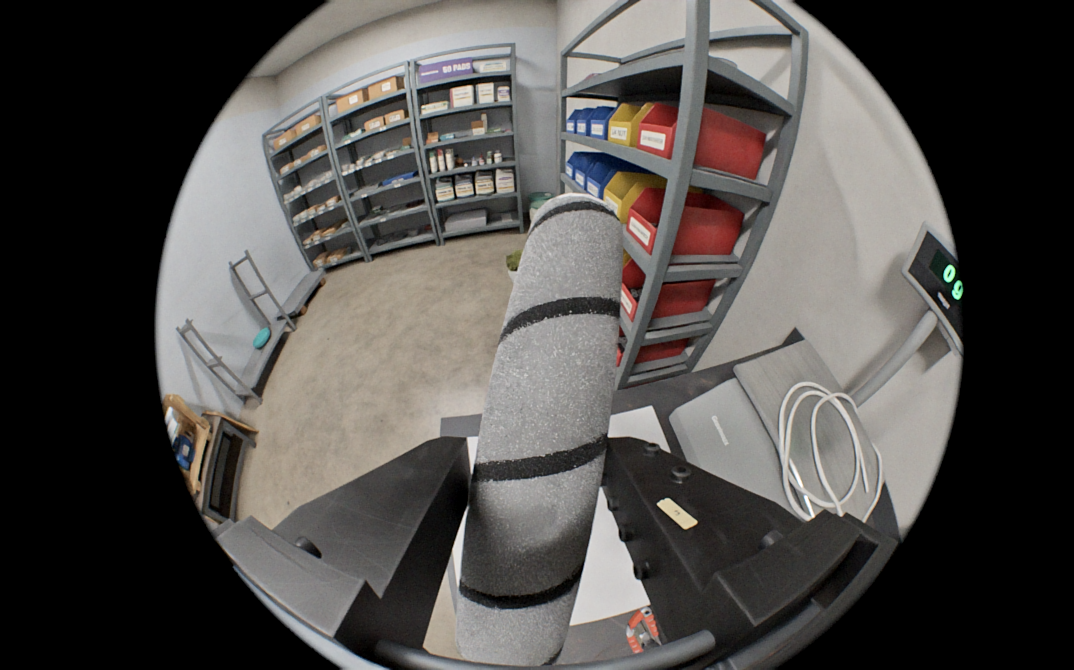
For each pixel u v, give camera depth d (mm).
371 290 2049
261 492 621
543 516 63
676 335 681
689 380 401
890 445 153
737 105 363
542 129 2269
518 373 81
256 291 1321
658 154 402
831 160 224
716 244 541
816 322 368
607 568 207
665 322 701
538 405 76
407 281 2124
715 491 52
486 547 59
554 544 61
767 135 351
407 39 1071
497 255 2396
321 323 1728
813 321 376
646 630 136
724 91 354
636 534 53
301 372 1337
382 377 1384
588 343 86
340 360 1453
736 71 197
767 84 265
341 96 1102
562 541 62
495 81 1725
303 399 1183
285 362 1383
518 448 71
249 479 630
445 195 2229
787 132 275
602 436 83
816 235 328
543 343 83
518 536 60
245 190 906
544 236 103
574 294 90
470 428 342
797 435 212
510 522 62
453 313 1807
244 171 799
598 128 631
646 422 347
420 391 1336
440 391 1346
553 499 66
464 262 2318
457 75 1376
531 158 2506
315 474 860
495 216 2807
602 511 261
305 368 1368
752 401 265
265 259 1422
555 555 60
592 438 78
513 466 69
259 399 1047
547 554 59
